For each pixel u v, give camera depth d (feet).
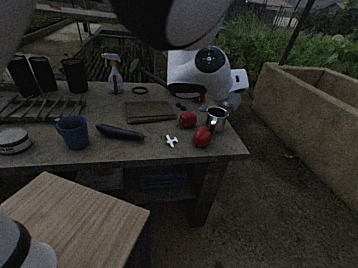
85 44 15.865
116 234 1.504
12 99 2.837
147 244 1.989
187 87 1.577
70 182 1.852
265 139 7.475
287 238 4.357
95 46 19.043
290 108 7.076
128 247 1.438
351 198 5.154
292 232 4.486
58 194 1.736
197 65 1.405
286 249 4.157
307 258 4.060
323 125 5.828
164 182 3.571
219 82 1.508
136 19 0.381
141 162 2.342
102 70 12.277
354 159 5.042
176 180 3.603
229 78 1.578
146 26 0.385
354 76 9.702
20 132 2.215
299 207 5.082
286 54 8.764
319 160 5.994
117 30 23.309
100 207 1.674
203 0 0.363
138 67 3.238
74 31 19.981
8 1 0.338
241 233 4.331
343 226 4.768
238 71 1.792
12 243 0.961
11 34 0.390
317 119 6.016
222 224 4.460
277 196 5.295
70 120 2.327
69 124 2.340
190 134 2.831
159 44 0.447
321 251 4.215
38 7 2.670
